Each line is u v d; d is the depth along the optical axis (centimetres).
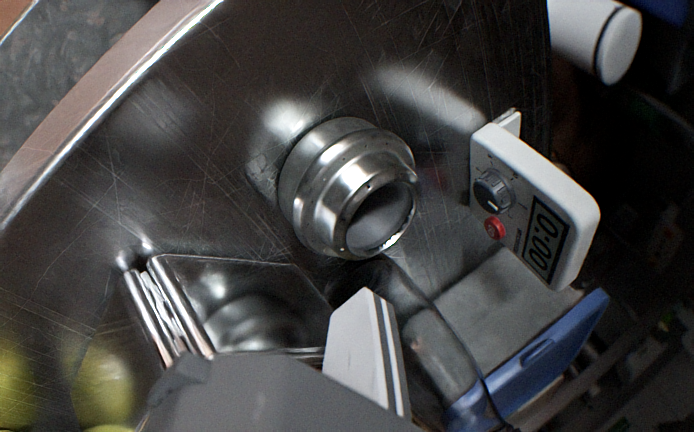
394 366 12.4
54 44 59.4
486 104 18.7
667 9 42.9
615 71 66.5
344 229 17.7
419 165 21.5
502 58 16.2
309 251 24.7
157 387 10.7
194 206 19.7
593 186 186.0
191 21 12.9
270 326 19.5
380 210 20.1
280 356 9.0
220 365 9.5
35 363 24.6
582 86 118.8
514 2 13.2
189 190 18.9
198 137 16.8
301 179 17.7
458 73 16.7
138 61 13.9
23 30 55.8
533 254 21.1
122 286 20.8
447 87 17.4
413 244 27.4
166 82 14.5
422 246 27.9
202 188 19.0
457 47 15.4
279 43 14.2
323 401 8.8
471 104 18.6
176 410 9.3
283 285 22.4
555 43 76.1
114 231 19.4
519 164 17.9
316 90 16.3
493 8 13.5
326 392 9.0
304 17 13.4
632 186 154.7
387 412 9.4
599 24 58.3
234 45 13.9
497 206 20.3
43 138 16.9
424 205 24.5
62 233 18.5
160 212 19.4
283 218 22.0
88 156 16.0
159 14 14.2
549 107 19.7
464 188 24.2
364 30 14.2
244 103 16.1
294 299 21.8
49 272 20.0
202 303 19.0
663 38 63.3
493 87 17.8
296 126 17.6
